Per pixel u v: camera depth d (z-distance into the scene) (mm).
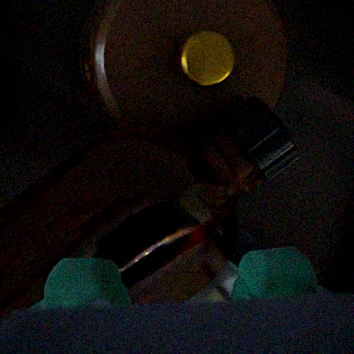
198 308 55
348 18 385
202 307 55
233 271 313
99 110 363
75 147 364
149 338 50
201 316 54
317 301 55
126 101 284
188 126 292
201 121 293
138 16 278
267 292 147
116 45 278
